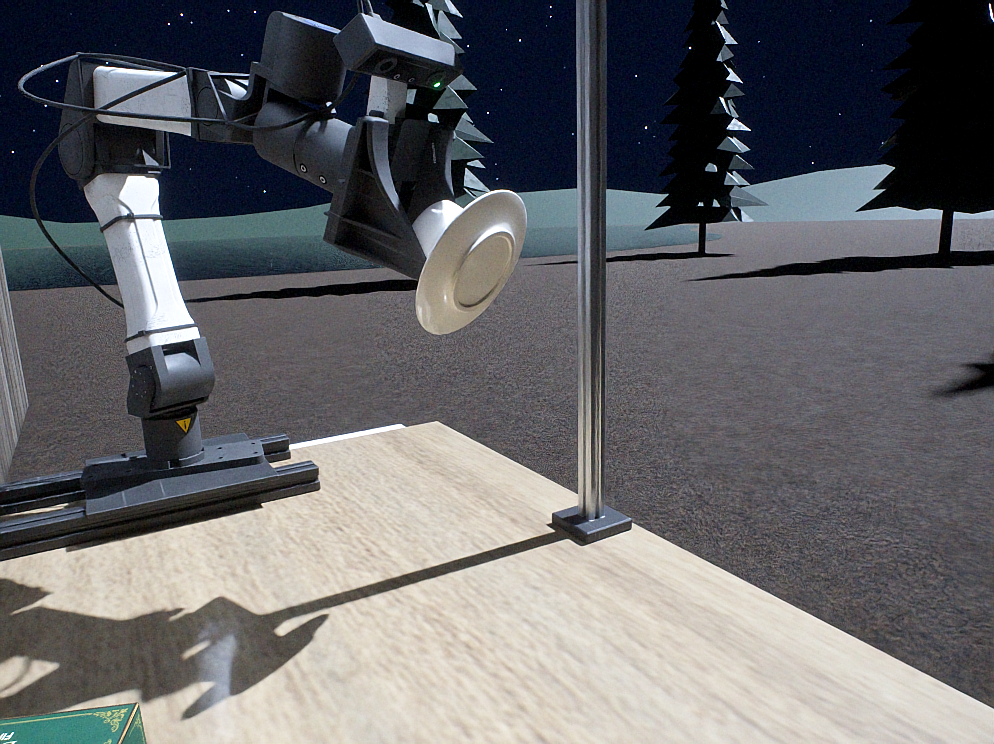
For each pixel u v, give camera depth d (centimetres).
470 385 460.2
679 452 317.4
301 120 54.0
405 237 50.6
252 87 56.3
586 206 62.3
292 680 47.5
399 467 88.9
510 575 61.0
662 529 240.0
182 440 77.8
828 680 45.6
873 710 42.5
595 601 56.3
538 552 65.0
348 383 477.2
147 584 61.0
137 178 74.6
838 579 202.7
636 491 274.1
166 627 54.3
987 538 223.5
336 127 54.2
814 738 40.5
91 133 70.4
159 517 72.9
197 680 47.7
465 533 69.5
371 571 62.4
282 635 52.9
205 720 43.7
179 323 75.9
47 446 355.2
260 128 53.6
